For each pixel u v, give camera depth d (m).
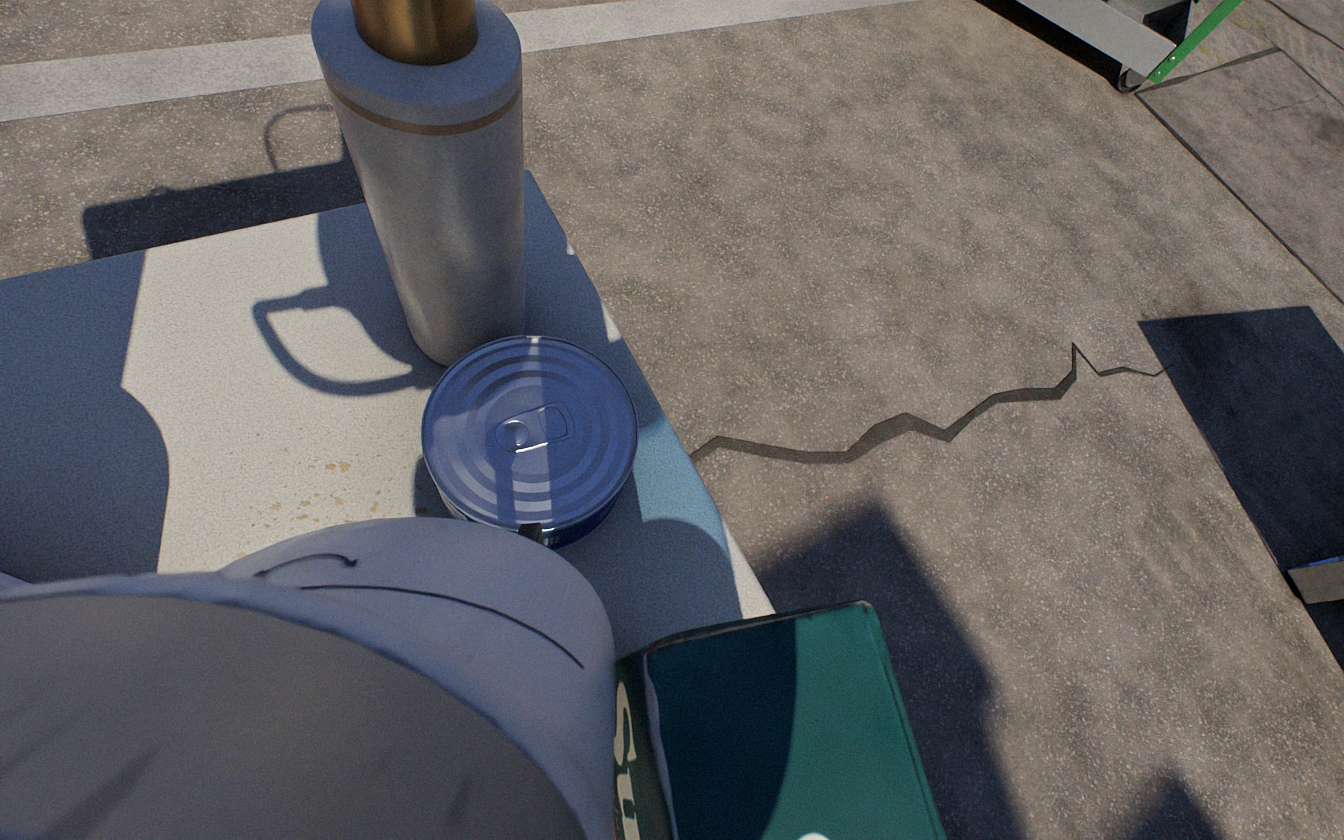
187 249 0.276
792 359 1.029
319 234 0.295
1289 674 0.990
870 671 0.088
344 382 0.267
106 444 0.235
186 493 0.234
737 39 1.385
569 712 0.066
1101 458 1.096
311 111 1.017
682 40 1.336
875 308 1.125
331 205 0.948
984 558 0.949
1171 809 0.846
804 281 1.112
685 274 1.054
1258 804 0.880
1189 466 1.139
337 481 0.248
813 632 0.089
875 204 1.251
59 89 0.923
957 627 0.889
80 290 0.257
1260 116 1.838
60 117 0.904
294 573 0.074
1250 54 2.018
